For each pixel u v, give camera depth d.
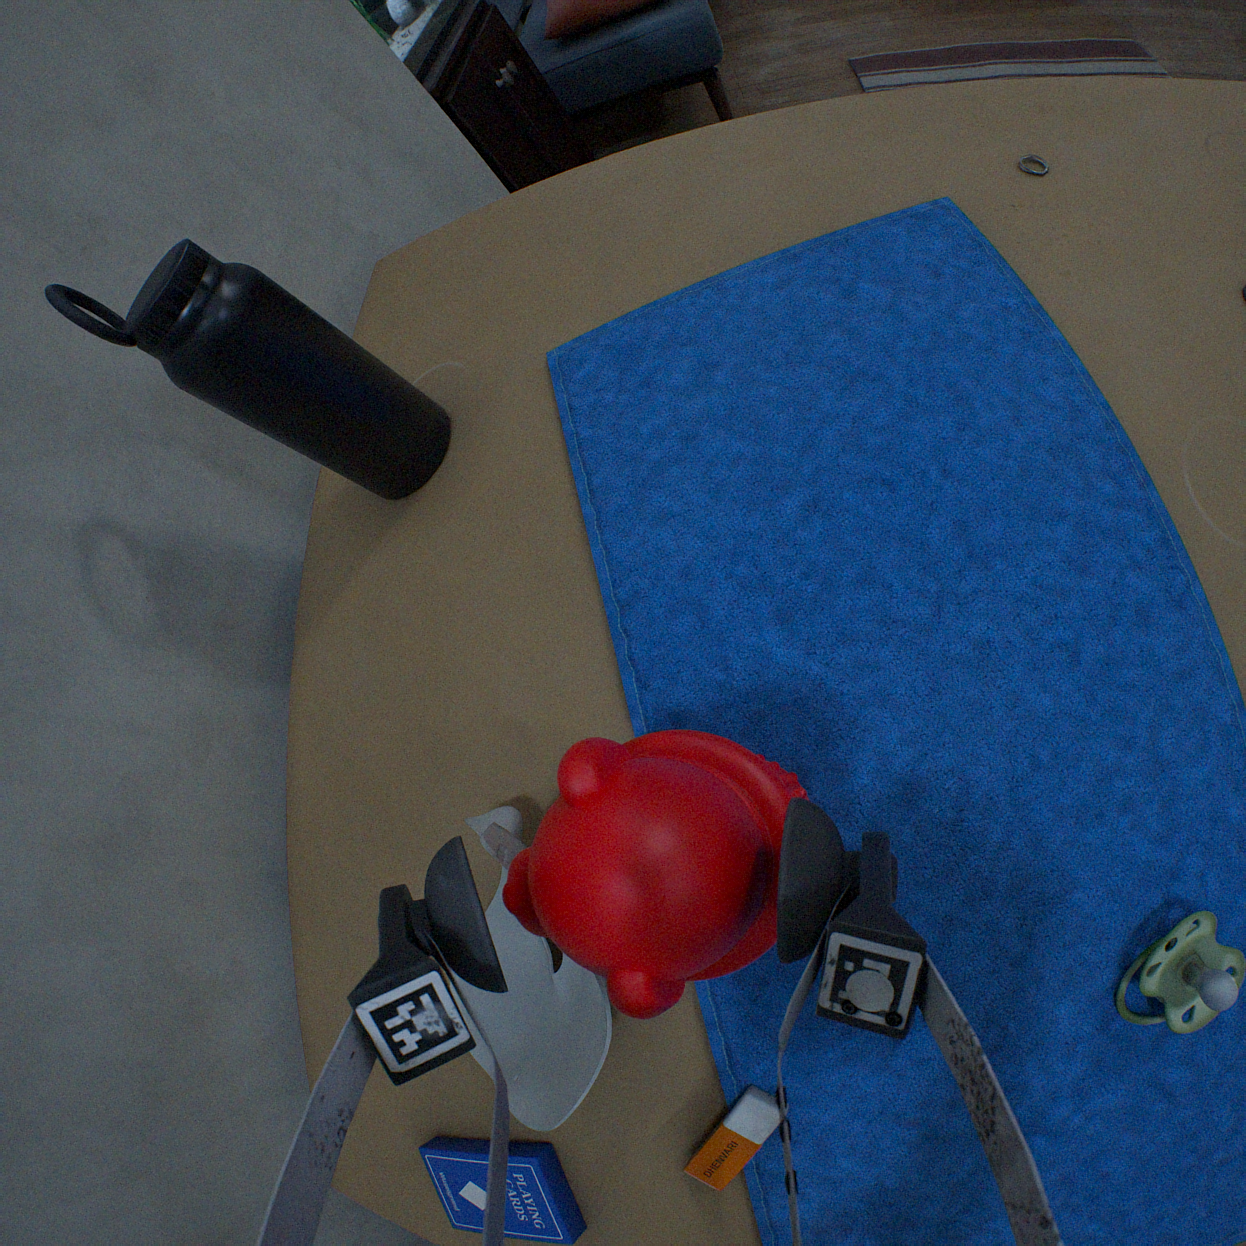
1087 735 0.204
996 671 0.227
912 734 0.236
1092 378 0.231
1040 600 0.224
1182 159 0.215
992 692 0.226
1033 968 0.190
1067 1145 0.157
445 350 0.410
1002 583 0.233
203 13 0.270
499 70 0.812
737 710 0.269
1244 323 0.193
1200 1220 0.111
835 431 0.277
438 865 0.124
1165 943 0.153
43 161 0.196
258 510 0.409
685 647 0.285
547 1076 0.197
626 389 0.330
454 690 0.337
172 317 0.202
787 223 0.320
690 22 0.912
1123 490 0.214
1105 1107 0.155
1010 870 0.206
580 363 0.348
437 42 0.660
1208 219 0.205
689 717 0.276
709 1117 0.229
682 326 0.326
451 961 0.116
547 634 0.320
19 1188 0.129
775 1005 0.230
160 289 0.190
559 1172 0.243
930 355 0.265
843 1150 0.198
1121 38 0.862
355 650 0.376
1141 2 0.850
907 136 0.300
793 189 0.324
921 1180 0.179
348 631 0.383
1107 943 0.179
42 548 0.242
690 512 0.298
